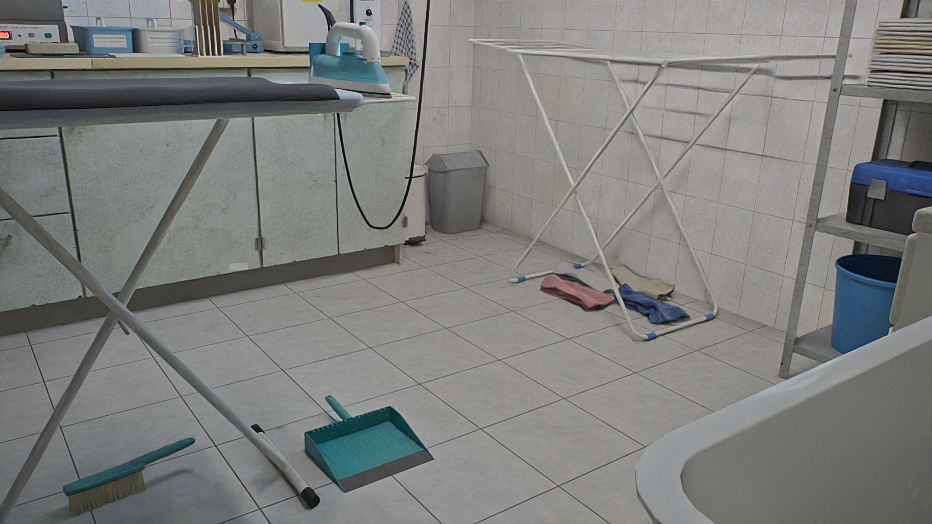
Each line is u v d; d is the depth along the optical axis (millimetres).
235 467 1729
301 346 2377
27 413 1938
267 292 2838
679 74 2777
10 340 2365
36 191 2286
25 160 2246
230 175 2632
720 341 2502
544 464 1773
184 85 1418
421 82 1548
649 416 2005
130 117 1171
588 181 3262
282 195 2769
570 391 2131
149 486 1651
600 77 3103
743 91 2572
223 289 2801
